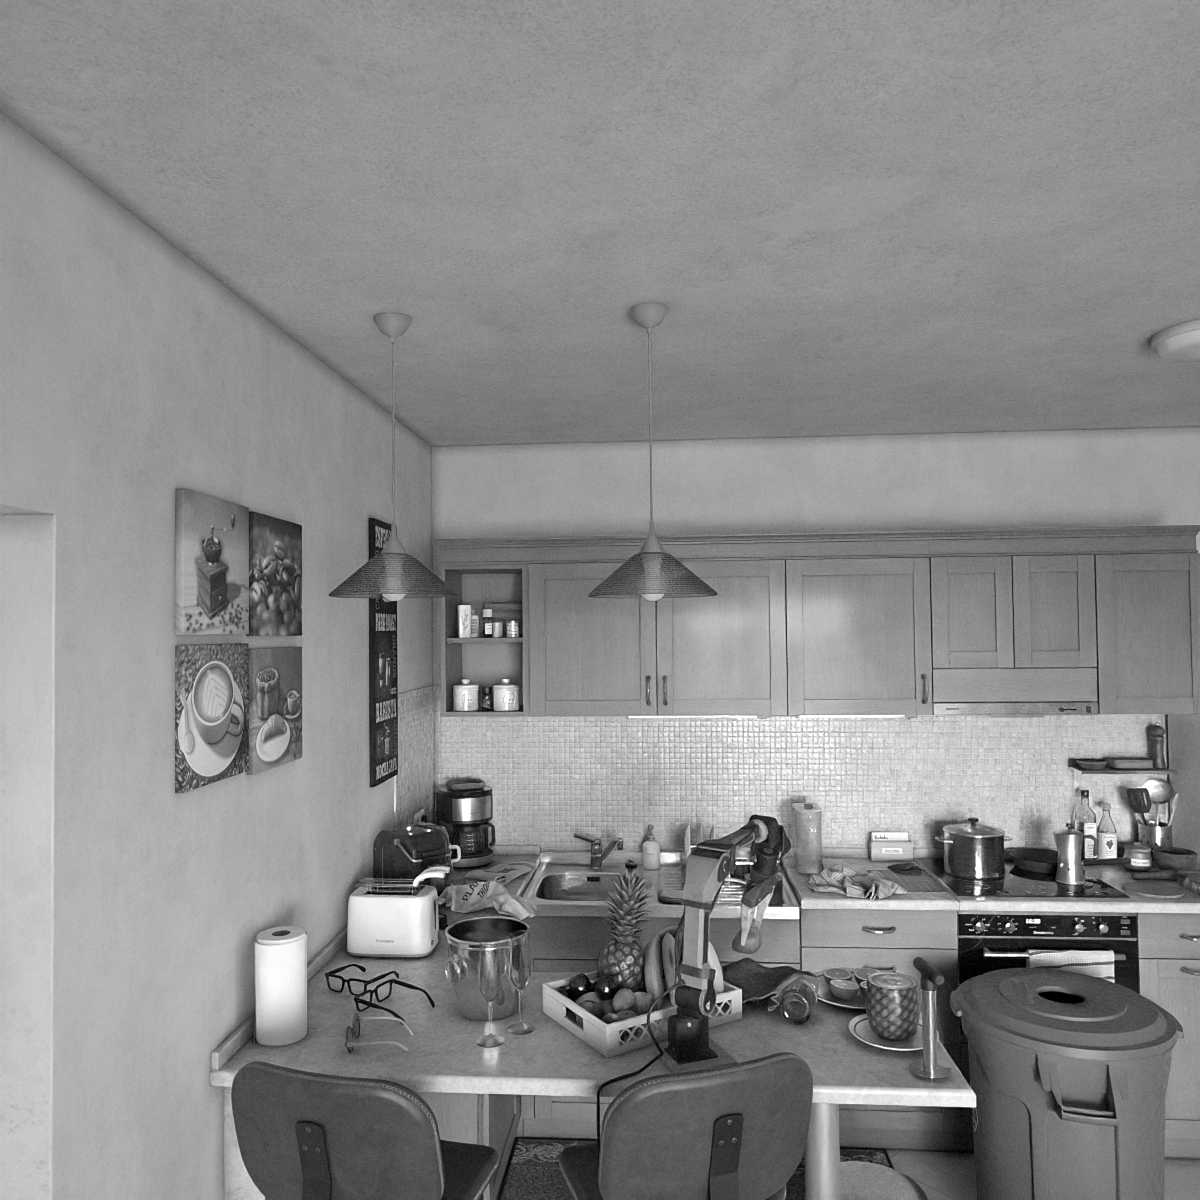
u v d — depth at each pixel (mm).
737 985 2375
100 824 1649
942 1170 3171
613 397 3215
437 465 4040
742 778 3897
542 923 3353
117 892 1697
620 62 1315
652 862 3819
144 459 1803
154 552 1835
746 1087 1775
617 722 3944
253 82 1354
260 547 2274
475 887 3220
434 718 4005
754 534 3576
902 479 3886
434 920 2776
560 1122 3388
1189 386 3150
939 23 1238
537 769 3965
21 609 1536
